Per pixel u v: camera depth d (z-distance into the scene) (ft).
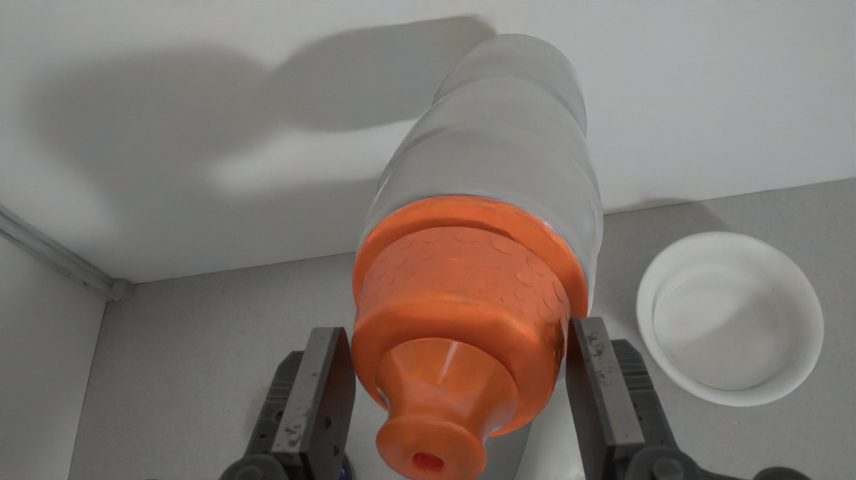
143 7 0.998
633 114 1.341
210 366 1.784
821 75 1.222
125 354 1.885
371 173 1.511
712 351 1.433
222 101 1.239
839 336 1.391
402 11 1.055
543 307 0.377
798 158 1.519
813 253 1.529
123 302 2.011
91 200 1.547
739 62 1.190
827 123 1.380
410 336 0.378
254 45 1.105
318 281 1.865
